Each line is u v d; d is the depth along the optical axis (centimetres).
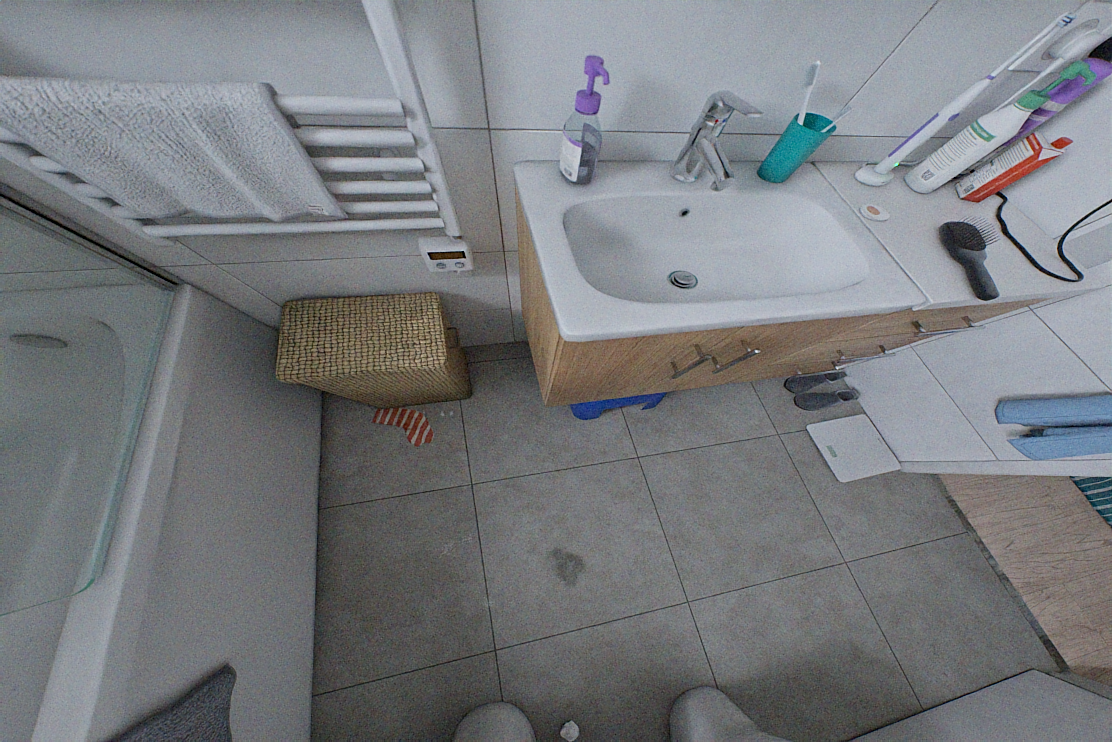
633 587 101.9
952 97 56.1
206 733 53.7
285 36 36.1
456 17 36.8
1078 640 109.8
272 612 74.2
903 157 58.5
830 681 97.3
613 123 51.4
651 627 98.0
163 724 48.2
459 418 118.2
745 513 115.2
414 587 95.7
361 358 75.2
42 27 32.8
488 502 107.5
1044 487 132.8
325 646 88.1
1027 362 92.4
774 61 46.2
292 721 73.4
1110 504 132.1
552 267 45.6
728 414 130.9
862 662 100.2
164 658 52.7
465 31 38.1
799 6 40.6
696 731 78.5
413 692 86.2
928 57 49.0
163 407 59.5
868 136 61.5
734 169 60.4
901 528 119.2
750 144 59.1
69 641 45.3
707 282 65.3
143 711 48.8
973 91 48.7
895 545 116.3
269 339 91.7
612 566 103.7
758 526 113.8
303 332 76.4
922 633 105.4
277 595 76.5
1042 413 80.9
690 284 64.6
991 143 53.9
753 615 102.3
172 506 58.5
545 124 49.9
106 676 44.9
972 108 58.8
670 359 64.2
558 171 54.5
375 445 111.1
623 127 52.3
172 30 34.4
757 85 49.1
